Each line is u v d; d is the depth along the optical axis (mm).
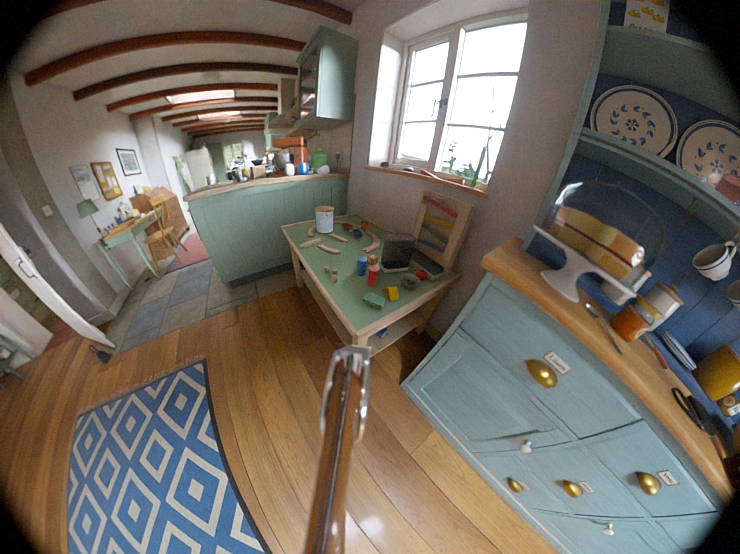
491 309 345
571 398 191
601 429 118
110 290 753
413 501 422
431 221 787
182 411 531
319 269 745
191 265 1547
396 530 322
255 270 1354
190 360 770
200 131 2564
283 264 1569
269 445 559
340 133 1185
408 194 936
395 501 425
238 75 1017
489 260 303
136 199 1123
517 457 315
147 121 904
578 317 183
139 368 585
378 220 1255
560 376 216
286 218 1271
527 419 290
